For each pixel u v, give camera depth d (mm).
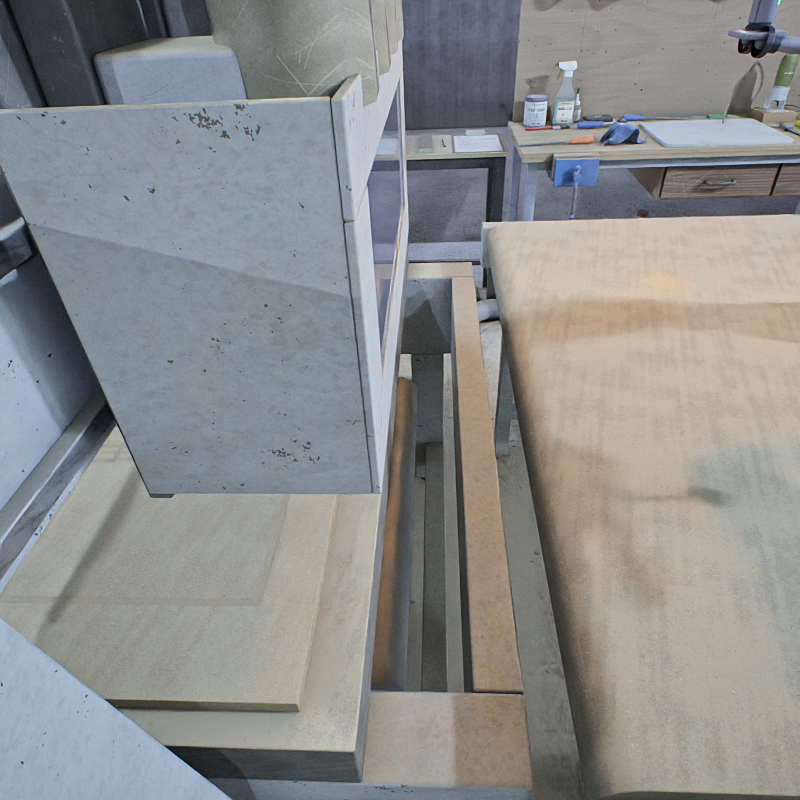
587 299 1211
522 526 1872
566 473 807
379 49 501
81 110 327
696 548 696
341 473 499
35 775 346
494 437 2124
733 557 684
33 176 351
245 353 425
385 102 576
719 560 681
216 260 380
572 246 1436
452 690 1460
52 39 362
